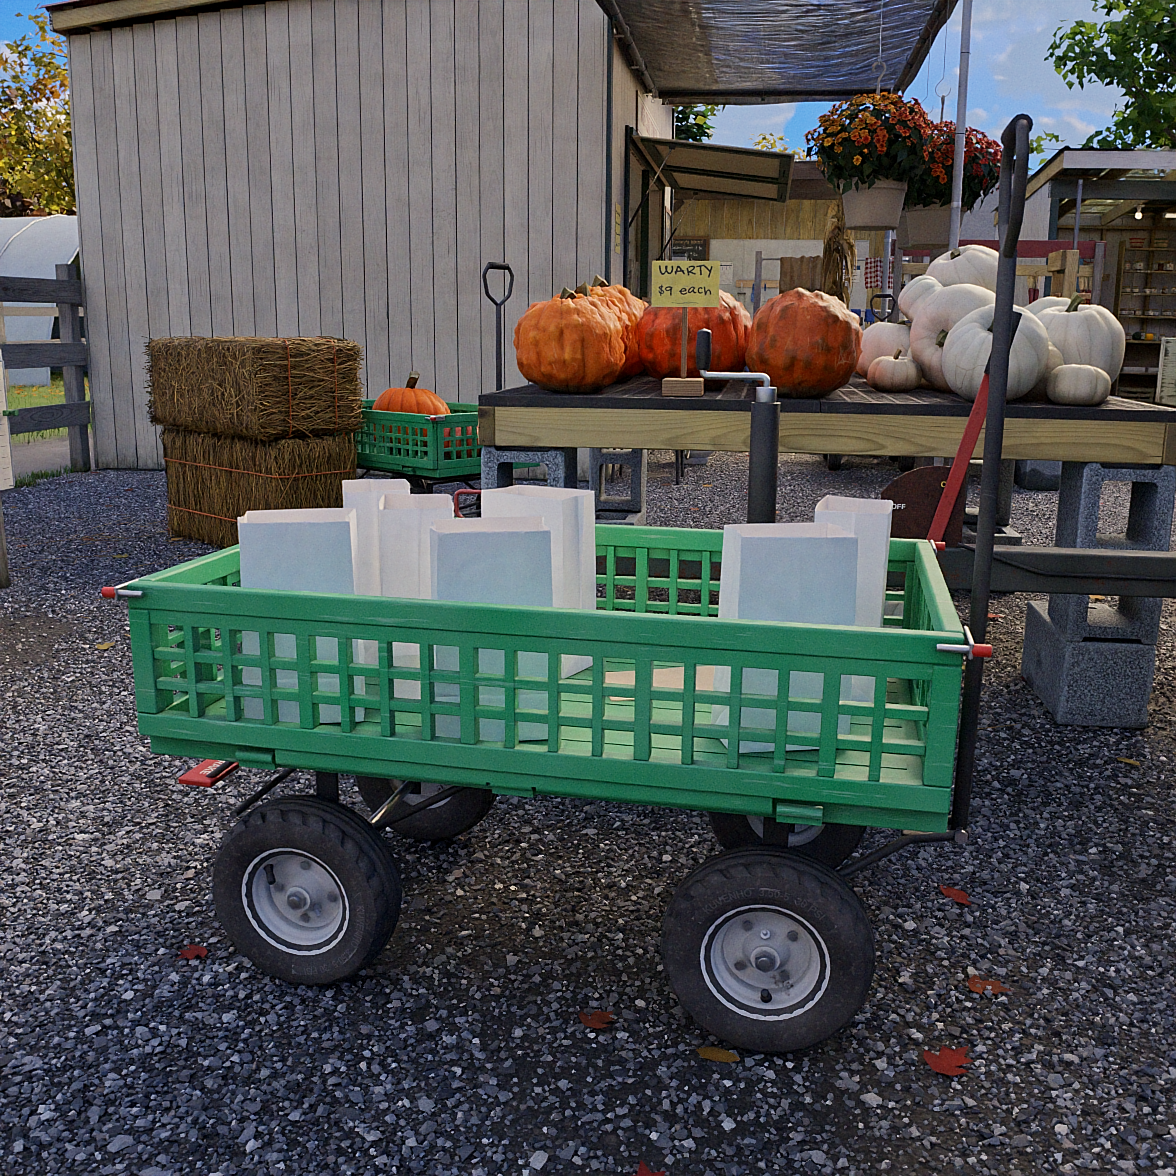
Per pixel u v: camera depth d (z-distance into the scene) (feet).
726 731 4.037
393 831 6.421
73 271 21.702
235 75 20.603
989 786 7.118
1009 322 4.375
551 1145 3.912
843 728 4.543
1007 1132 3.976
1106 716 8.143
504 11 19.630
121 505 18.146
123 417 22.430
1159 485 7.738
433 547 4.457
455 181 20.416
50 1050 4.380
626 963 5.088
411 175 20.509
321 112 20.510
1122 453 7.728
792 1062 4.386
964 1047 4.406
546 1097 4.173
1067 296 27.115
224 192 21.116
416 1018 4.655
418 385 21.344
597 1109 4.109
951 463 13.393
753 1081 4.271
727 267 47.430
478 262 20.666
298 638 4.343
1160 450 7.683
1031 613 9.169
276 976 4.812
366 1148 3.888
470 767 4.288
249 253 21.298
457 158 20.315
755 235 47.000
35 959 5.001
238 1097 4.109
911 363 9.344
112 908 5.500
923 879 5.853
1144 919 5.455
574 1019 4.663
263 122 20.714
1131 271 44.295
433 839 6.182
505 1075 4.298
